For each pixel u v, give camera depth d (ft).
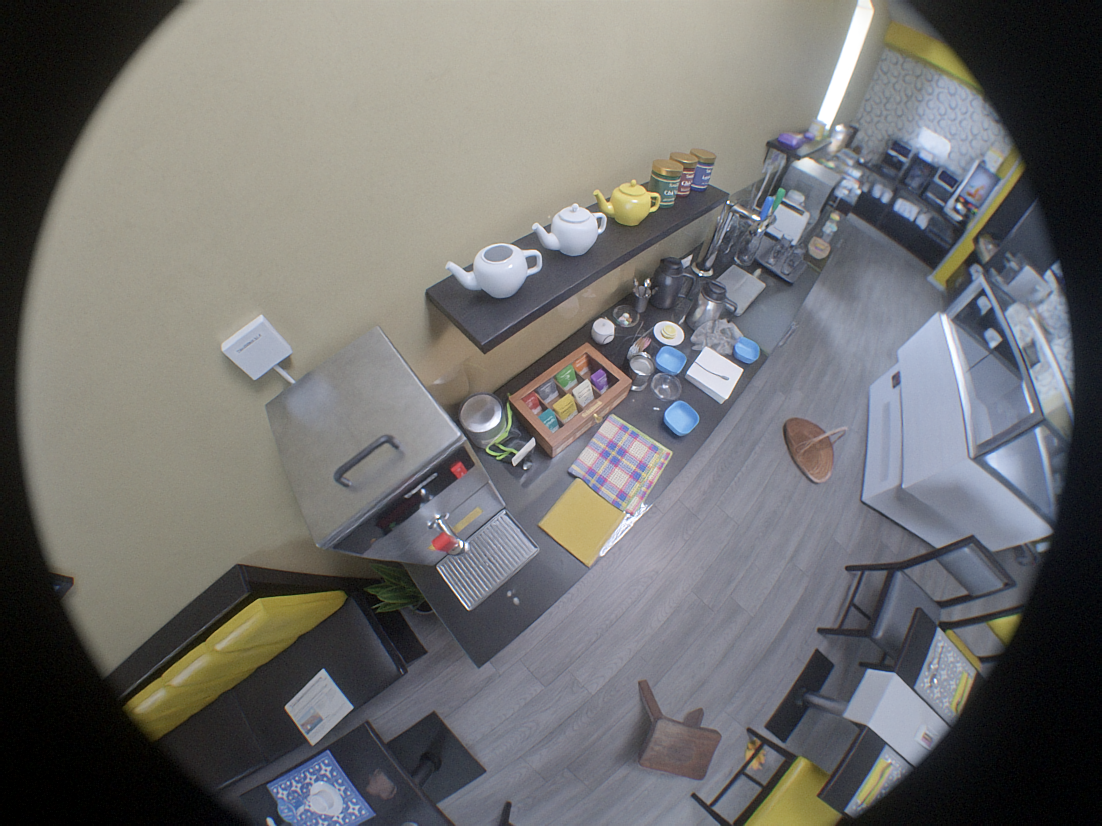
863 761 1.496
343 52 0.880
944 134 6.760
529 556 2.564
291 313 1.513
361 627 3.418
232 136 0.814
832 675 3.637
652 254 4.134
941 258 8.964
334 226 1.404
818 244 5.163
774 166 5.404
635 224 2.453
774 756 3.050
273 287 1.354
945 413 3.615
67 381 0.684
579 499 2.895
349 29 0.822
